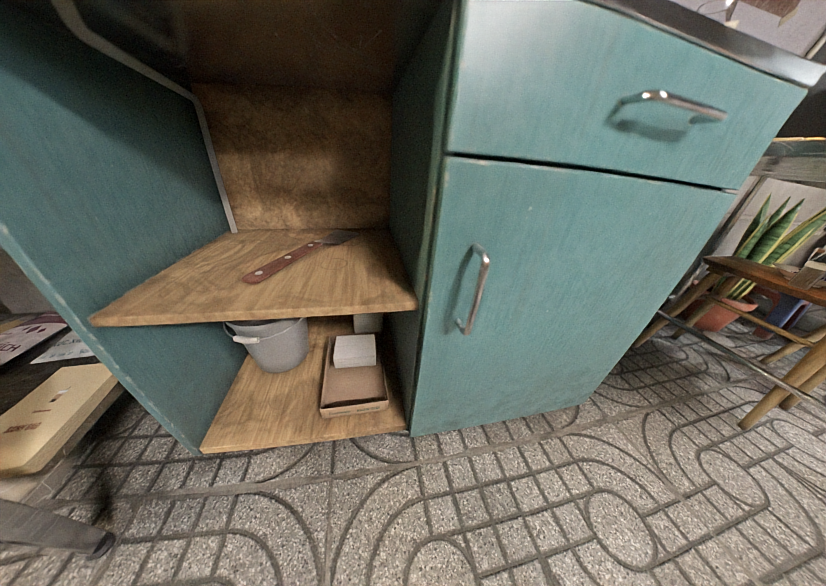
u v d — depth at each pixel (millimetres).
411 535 398
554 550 381
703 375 763
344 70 375
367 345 655
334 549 374
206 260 419
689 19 183
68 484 397
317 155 547
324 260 446
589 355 456
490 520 421
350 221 648
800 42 603
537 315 356
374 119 529
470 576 352
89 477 413
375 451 526
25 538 246
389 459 512
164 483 427
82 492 390
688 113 228
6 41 181
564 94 201
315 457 505
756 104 234
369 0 195
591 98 206
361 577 345
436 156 231
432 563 365
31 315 562
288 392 558
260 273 367
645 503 440
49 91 209
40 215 207
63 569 307
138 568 319
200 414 444
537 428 591
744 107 233
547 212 262
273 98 472
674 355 854
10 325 506
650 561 361
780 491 448
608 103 210
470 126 203
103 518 364
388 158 580
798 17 566
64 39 219
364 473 484
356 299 331
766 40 584
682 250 342
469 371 402
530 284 318
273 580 332
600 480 482
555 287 330
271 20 226
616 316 401
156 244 362
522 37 173
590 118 216
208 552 350
